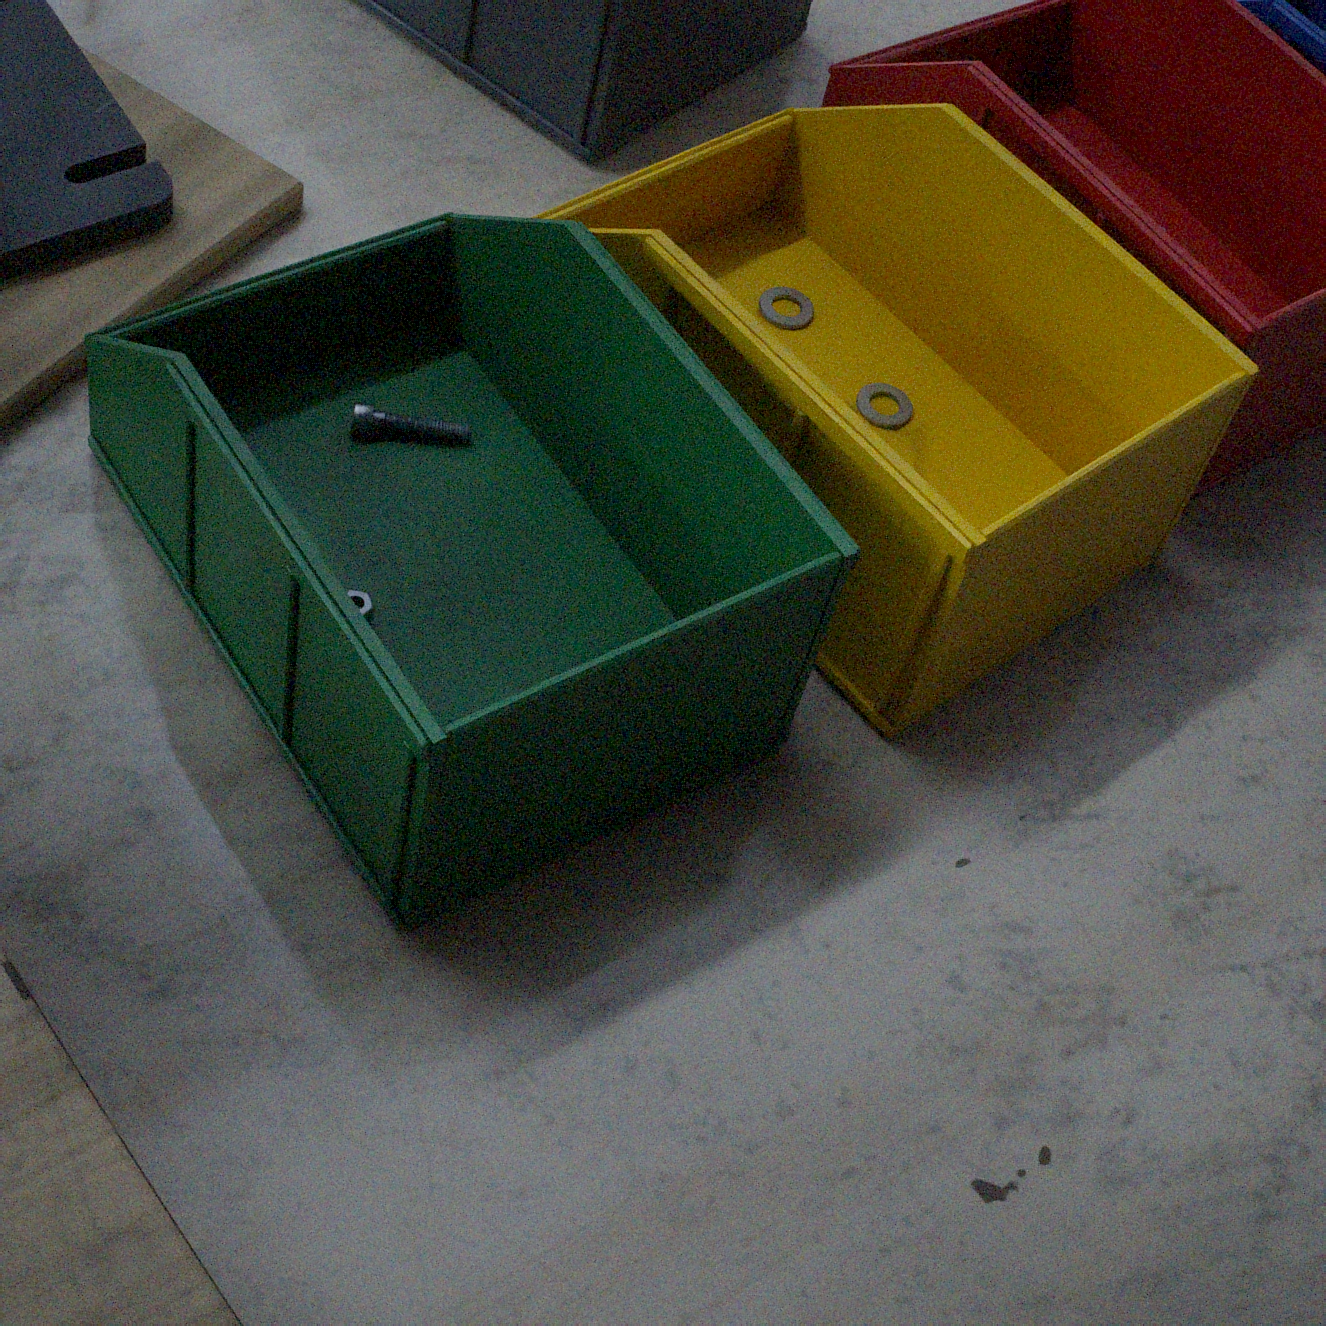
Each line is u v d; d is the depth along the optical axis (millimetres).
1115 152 670
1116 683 543
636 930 477
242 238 577
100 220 553
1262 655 558
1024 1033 477
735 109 655
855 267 608
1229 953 499
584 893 480
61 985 444
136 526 520
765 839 497
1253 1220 458
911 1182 451
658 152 636
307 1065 444
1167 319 524
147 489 505
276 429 541
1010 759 523
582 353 515
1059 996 485
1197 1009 488
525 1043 455
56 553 511
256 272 578
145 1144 427
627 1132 447
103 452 524
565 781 455
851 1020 472
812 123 594
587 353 513
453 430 544
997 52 658
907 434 577
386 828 449
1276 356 544
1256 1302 446
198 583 498
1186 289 533
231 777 482
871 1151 454
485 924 471
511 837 460
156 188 564
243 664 491
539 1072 452
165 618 505
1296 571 578
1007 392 583
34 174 560
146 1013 444
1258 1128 472
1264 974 497
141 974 449
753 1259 434
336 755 459
